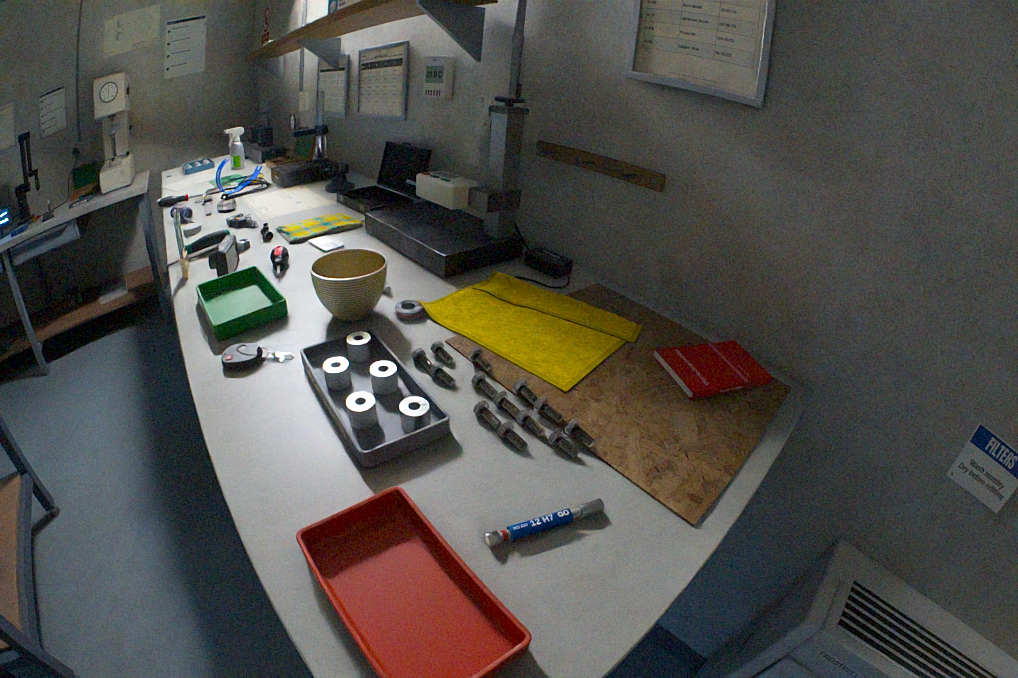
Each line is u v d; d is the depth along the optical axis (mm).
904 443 461
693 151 606
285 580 289
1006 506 307
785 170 508
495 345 585
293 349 546
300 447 410
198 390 455
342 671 237
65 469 1148
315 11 1376
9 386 1395
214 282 641
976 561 347
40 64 1081
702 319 695
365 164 1383
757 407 519
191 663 773
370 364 529
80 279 1988
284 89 1843
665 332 658
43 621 609
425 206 951
